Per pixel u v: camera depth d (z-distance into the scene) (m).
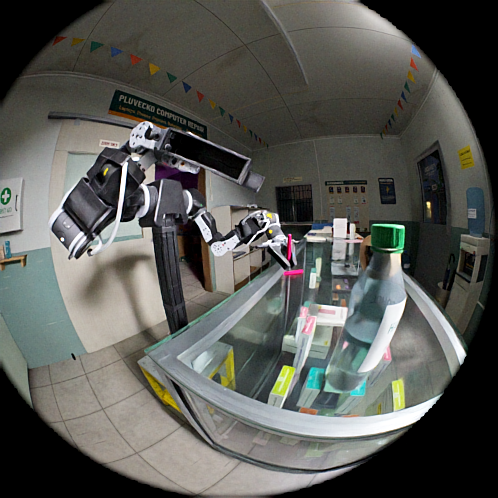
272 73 1.129
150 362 0.529
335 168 2.506
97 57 0.429
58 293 0.715
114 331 1.064
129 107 1.118
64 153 0.692
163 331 1.377
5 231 0.282
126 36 0.362
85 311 0.871
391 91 0.697
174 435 0.333
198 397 0.121
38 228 0.602
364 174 2.196
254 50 0.810
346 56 0.574
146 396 0.588
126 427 0.279
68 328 0.717
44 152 0.544
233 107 1.840
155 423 0.390
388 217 2.021
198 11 0.310
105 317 1.019
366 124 1.679
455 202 0.459
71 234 0.176
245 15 0.379
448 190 0.567
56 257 0.717
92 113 0.821
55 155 0.625
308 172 2.820
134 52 0.596
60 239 0.167
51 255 0.702
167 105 1.518
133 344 1.104
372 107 1.201
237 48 0.792
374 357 0.070
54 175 0.659
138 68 0.828
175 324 0.534
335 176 2.534
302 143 2.778
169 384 0.168
